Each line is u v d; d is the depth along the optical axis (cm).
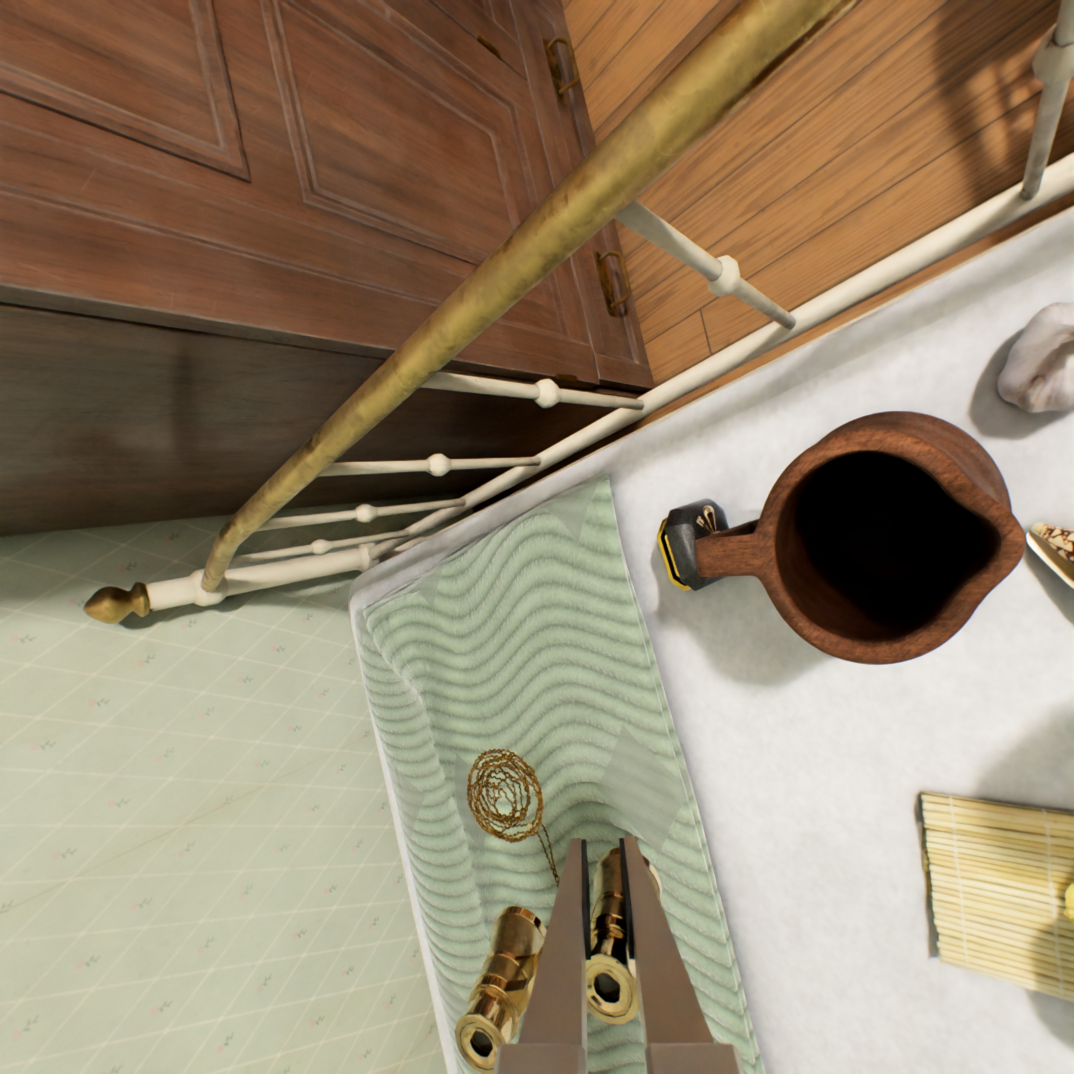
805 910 48.2
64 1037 67.7
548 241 24.8
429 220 64.6
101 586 79.5
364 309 54.4
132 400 49.8
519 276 26.5
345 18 60.7
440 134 69.5
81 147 38.3
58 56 38.3
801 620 29.2
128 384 47.2
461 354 64.0
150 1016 74.1
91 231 37.6
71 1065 67.7
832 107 90.0
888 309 39.6
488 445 101.5
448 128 71.0
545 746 64.8
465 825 68.1
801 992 49.4
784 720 47.2
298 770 95.1
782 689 47.0
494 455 110.0
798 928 48.8
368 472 51.7
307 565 96.3
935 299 37.2
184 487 74.2
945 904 40.0
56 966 68.4
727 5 98.8
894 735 41.7
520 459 69.1
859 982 46.0
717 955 52.2
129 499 72.2
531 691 65.2
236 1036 80.9
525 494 65.9
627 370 96.3
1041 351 30.5
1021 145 75.7
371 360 56.6
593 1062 66.1
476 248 70.4
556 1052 13.3
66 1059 67.5
